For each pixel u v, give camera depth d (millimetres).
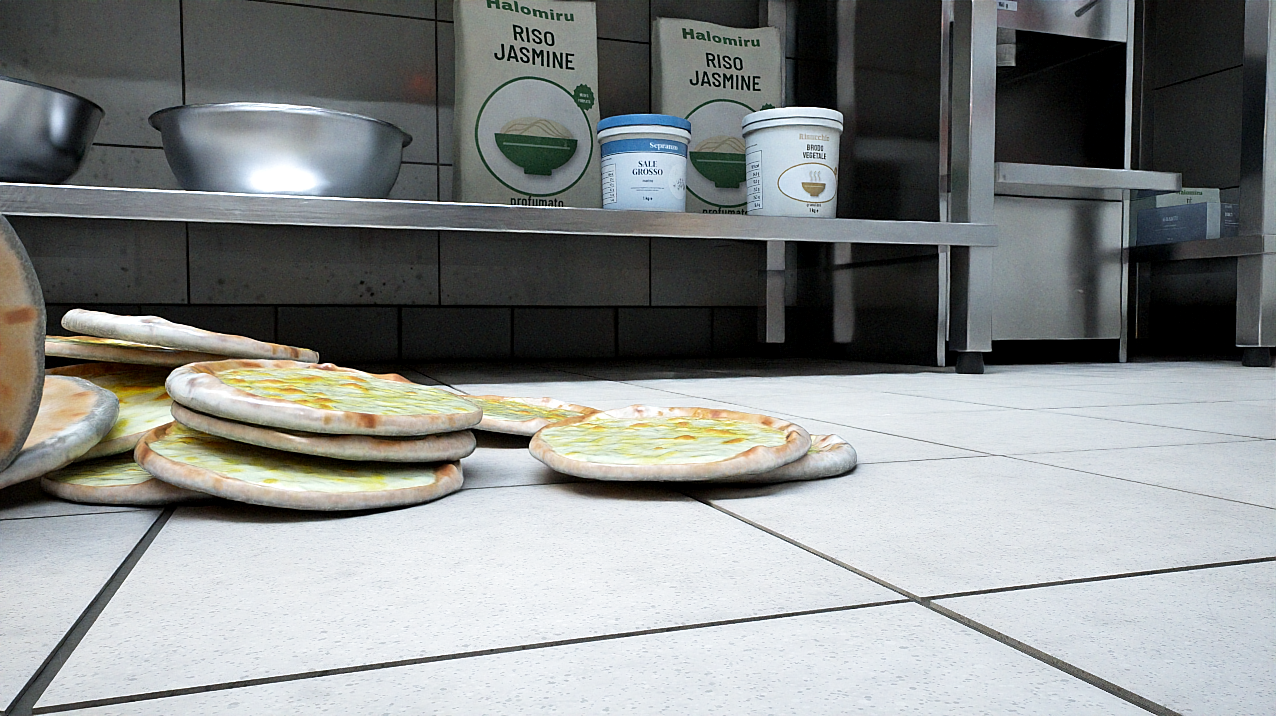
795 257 1419
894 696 177
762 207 1229
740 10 1812
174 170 1062
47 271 1434
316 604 235
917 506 357
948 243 1201
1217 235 1531
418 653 200
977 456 493
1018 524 326
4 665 195
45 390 428
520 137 1308
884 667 191
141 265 1476
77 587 252
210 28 1498
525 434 518
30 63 1418
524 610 229
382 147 1090
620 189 1140
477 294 1656
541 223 1018
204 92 1498
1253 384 1032
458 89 1323
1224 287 1974
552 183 1330
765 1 1746
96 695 180
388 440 372
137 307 1475
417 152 1613
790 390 955
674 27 1455
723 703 173
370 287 1594
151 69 1472
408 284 1616
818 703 173
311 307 1562
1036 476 425
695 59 1447
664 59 1442
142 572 266
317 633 213
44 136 952
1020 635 211
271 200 925
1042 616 224
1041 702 174
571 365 1509
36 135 944
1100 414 707
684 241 1130
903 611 228
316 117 1019
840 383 1059
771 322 1762
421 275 1623
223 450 371
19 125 926
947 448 518
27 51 1416
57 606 235
